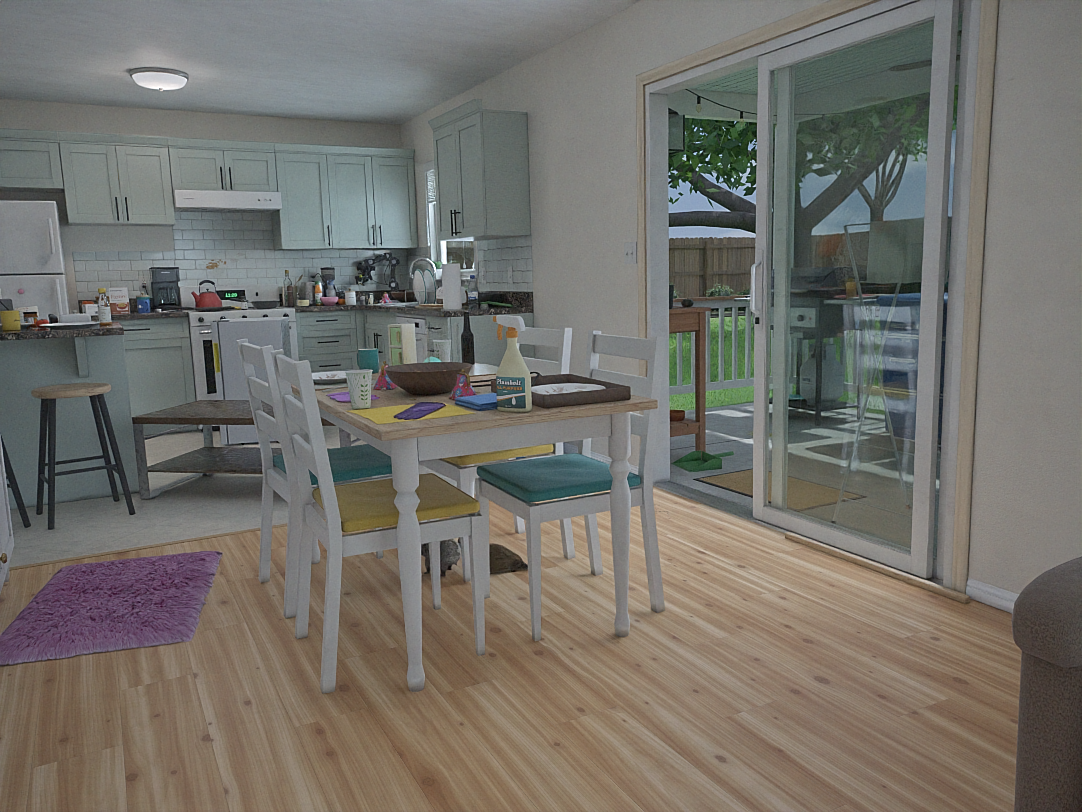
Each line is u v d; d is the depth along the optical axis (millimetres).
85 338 4478
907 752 2017
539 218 5389
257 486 4749
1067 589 1365
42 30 4534
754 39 3558
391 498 2565
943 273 2927
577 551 3498
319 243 6988
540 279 5455
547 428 2468
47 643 2688
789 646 2582
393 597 3057
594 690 2342
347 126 7305
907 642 2592
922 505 3062
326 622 2346
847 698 2269
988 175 2716
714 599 2957
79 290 6527
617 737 2106
